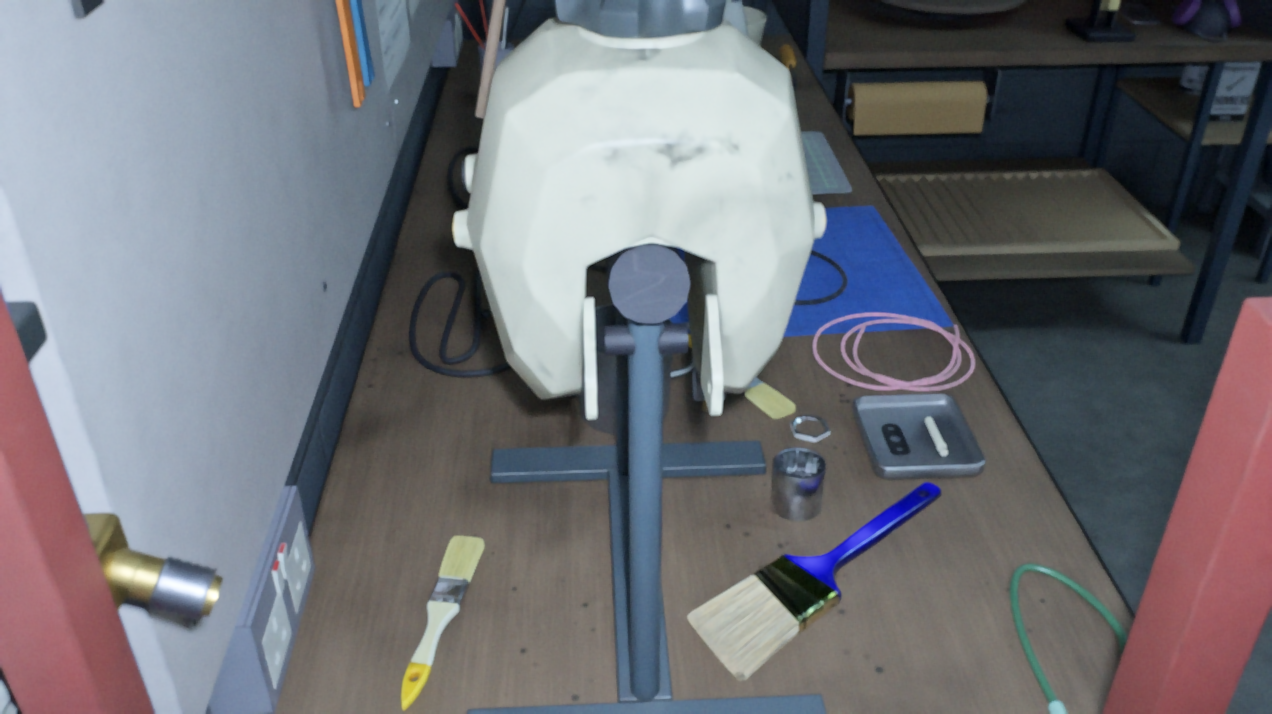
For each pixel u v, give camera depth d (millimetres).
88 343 516
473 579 918
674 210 548
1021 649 851
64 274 494
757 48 591
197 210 665
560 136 533
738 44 573
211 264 687
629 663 822
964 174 3287
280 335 835
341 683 825
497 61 1856
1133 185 3582
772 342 617
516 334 604
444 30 1944
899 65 2436
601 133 529
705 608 865
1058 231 2980
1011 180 3285
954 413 1104
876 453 1055
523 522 978
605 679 827
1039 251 2895
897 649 851
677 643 857
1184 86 3217
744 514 986
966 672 832
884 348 1223
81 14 510
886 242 1442
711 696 813
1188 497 471
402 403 1136
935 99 2446
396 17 1392
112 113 549
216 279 696
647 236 555
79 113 513
